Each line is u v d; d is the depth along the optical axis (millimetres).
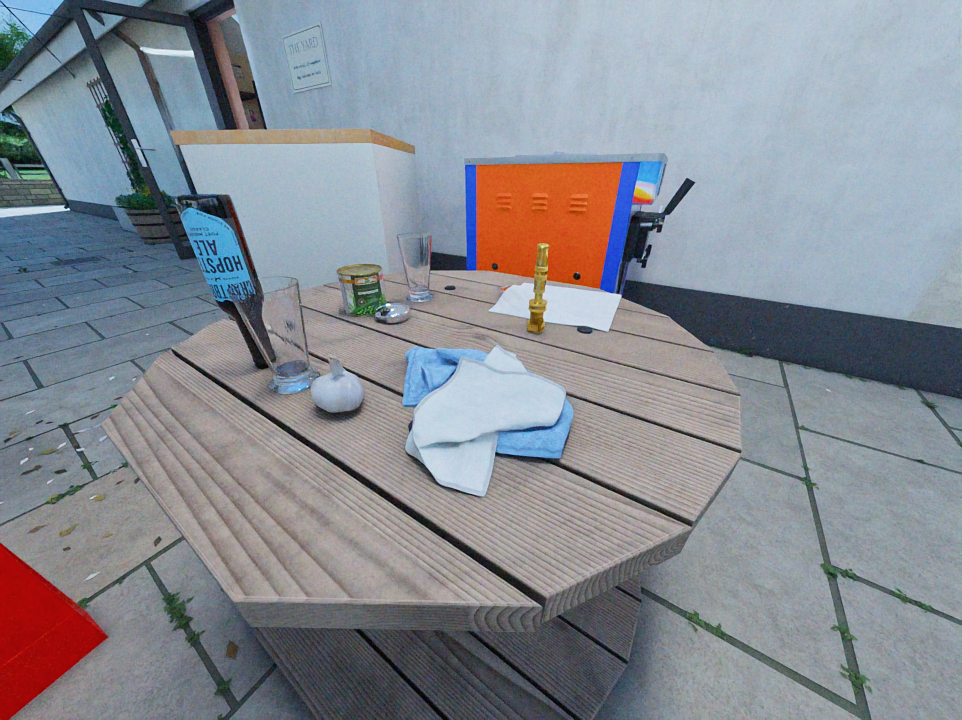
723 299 1659
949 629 672
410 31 1979
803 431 1187
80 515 908
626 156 1034
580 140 1725
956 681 604
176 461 330
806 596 725
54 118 6492
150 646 655
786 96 1284
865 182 1263
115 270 3256
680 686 600
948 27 1045
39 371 1580
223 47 3344
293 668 594
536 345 548
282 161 1097
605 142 1669
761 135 1363
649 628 677
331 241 1220
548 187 1178
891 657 634
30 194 10318
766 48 1262
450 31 1856
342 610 226
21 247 4336
